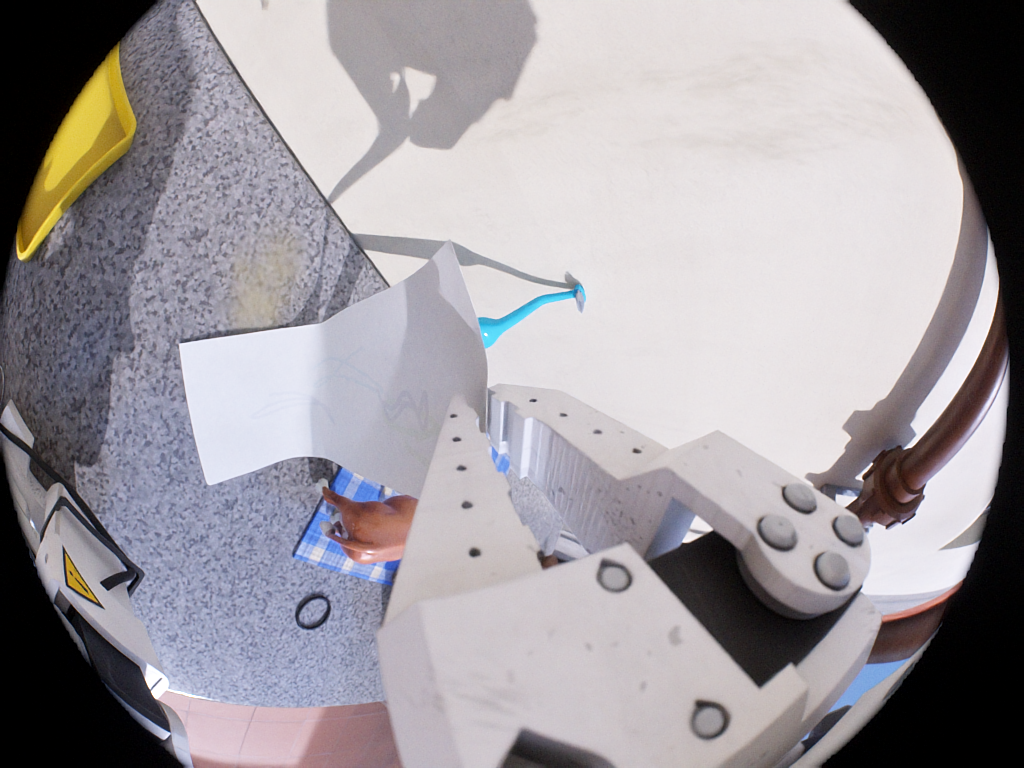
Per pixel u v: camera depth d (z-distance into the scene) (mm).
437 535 51
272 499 194
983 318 55
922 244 70
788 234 108
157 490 132
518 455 89
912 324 96
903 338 104
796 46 54
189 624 136
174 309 136
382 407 143
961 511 133
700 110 90
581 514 73
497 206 163
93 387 101
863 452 175
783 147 85
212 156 133
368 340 148
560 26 84
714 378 196
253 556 182
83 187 71
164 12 54
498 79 109
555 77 101
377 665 280
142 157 100
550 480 83
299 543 211
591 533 71
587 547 73
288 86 134
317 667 220
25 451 50
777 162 90
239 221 157
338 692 237
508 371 298
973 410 60
